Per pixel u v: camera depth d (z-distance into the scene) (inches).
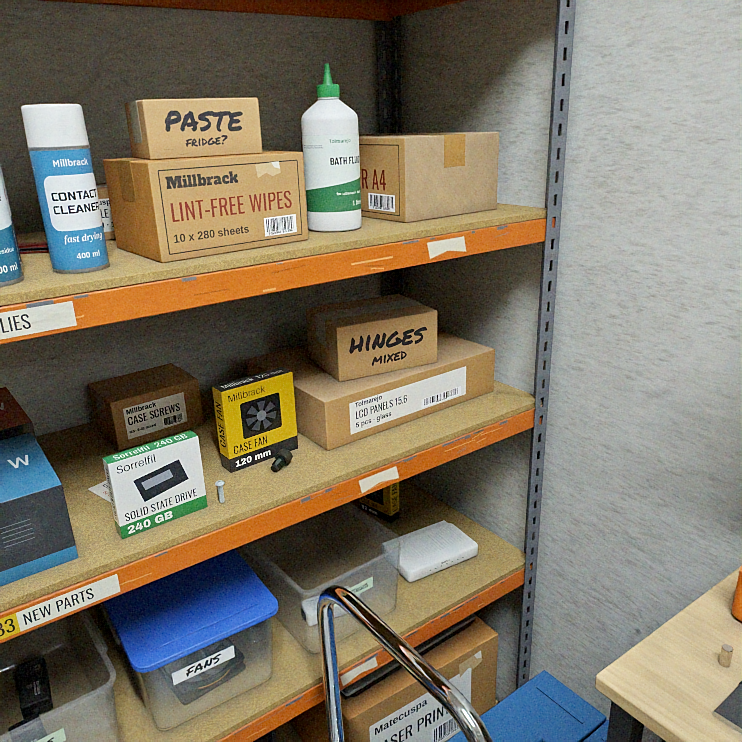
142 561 34.68
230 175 33.71
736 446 40.64
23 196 44.07
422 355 48.36
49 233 30.64
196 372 54.75
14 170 43.37
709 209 38.64
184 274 31.93
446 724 58.55
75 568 33.36
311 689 44.76
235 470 42.03
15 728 40.52
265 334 57.55
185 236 33.07
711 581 44.20
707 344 40.62
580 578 53.85
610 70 41.60
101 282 29.80
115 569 33.98
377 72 56.95
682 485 44.29
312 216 40.03
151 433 46.44
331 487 40.90
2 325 27.83
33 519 32.26
